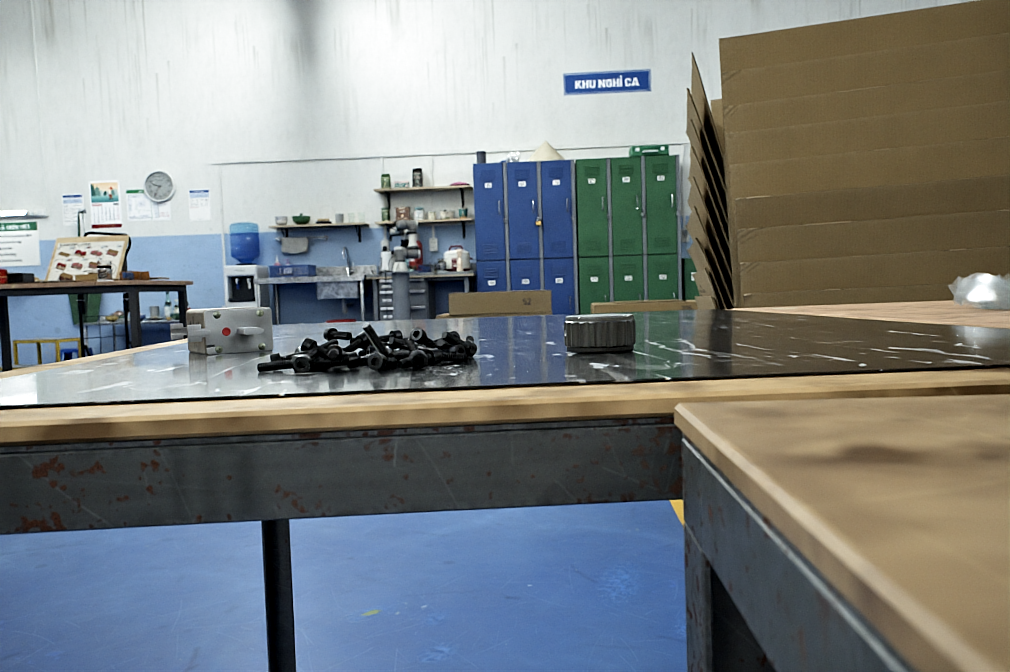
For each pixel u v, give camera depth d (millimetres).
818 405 252
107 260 5153
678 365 371
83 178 8074
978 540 121
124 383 375
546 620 1733
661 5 7657
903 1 7533
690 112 2230
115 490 282
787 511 144
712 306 2139
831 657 130
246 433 282
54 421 278
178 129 7990
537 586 1931
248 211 8000
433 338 645
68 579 2100
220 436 283
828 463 173
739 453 186
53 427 277
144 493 282
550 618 1743
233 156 7975
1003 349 396
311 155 7931
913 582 105
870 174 1958
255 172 7973
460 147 7844
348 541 2331
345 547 2277
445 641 1647
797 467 170
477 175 7401
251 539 2384
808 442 196
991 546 118
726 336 554
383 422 284
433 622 1743
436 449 288
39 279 8046
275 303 7985
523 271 7430
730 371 340
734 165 2003
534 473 290
